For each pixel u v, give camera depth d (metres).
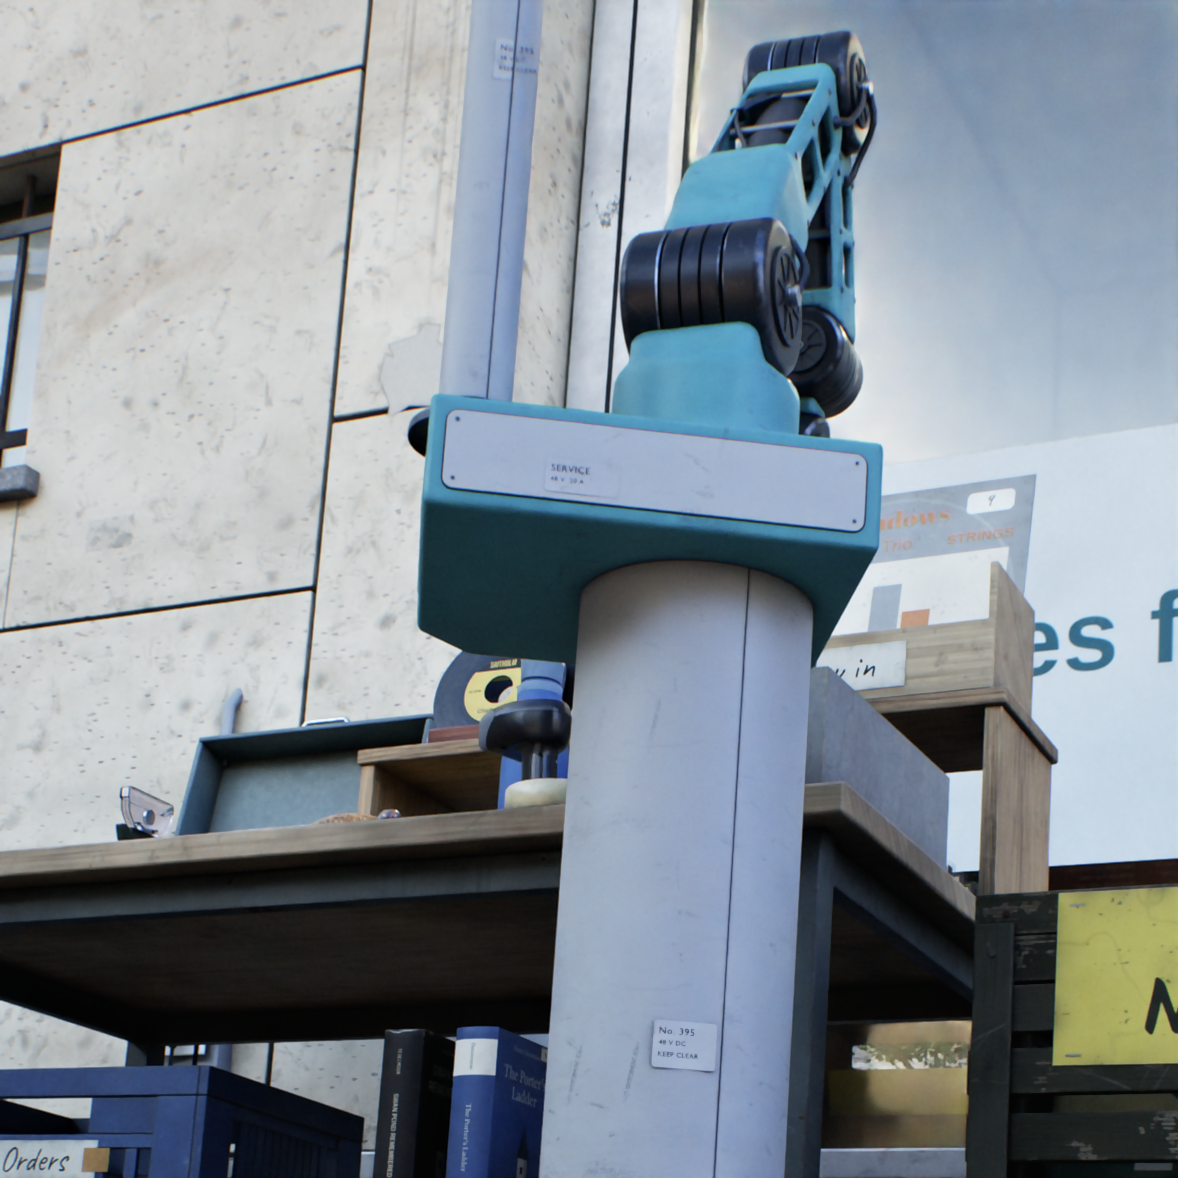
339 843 1.988
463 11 3.431
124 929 2.341
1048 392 7.119
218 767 2.977
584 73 3.549
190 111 3.652
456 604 1.646
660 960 1.488
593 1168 1.475
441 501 1.478
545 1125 1.529
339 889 2.025
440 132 3.404
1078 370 7.160
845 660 2.333
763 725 1.535
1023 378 6.855
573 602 1.628
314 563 3.351
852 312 1.971
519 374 3.329
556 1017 1.535
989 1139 1.689
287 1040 2.709
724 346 1.618
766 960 1.515
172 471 3.507
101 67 3.751
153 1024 2.789
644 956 1.490
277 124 3.552
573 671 2.617
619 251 3.461
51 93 3.791
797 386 1.932
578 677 1.586
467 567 1.577
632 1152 1.466
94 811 3.441
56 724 3.510
